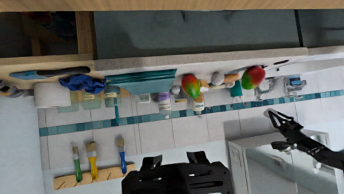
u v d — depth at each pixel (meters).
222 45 0.322
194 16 0.316
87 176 0.662
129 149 0.708
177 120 0.756
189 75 0.378
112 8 0.198
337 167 0.362
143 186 0.151
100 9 0.197
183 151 0.760
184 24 0.311
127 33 0.290
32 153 0.606
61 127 0.667
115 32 0.286
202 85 0.495
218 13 0.326
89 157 0.647
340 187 0.905
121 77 0.300
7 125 0.518
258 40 0.338
